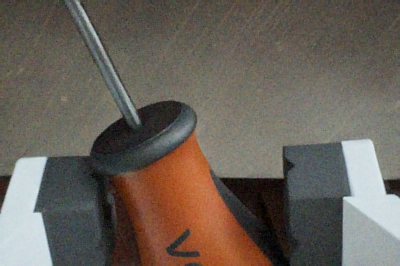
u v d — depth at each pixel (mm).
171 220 143
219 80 535
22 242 138
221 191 147
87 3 447
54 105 507
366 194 138
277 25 508
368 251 137
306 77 560
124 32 474
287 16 504
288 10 499
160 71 511
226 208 146
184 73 519
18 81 481
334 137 632
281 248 154
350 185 141
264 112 579
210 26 491
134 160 137
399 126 647
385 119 633
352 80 578
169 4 466
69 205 142
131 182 141
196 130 572
